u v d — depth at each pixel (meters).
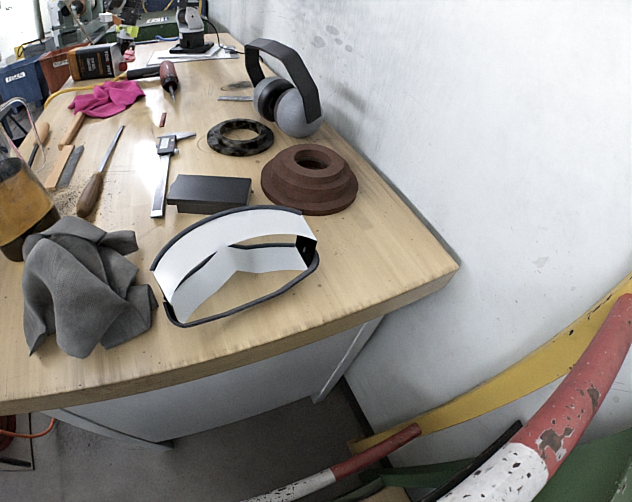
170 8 1.843
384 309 0.353
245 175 0.458
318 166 0.479
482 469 0.090
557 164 0.254
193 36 0.907
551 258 0.282
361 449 0.805
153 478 0.697
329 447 0.867
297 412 0.947
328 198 0.415
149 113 0.587
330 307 0.314
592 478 0.122
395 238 0.400
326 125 0.614
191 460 0.771
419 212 0.489
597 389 0.101
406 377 0.616
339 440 0.888
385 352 0.685
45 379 0.202
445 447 0.509
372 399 0.800
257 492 0.731
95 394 0.225
